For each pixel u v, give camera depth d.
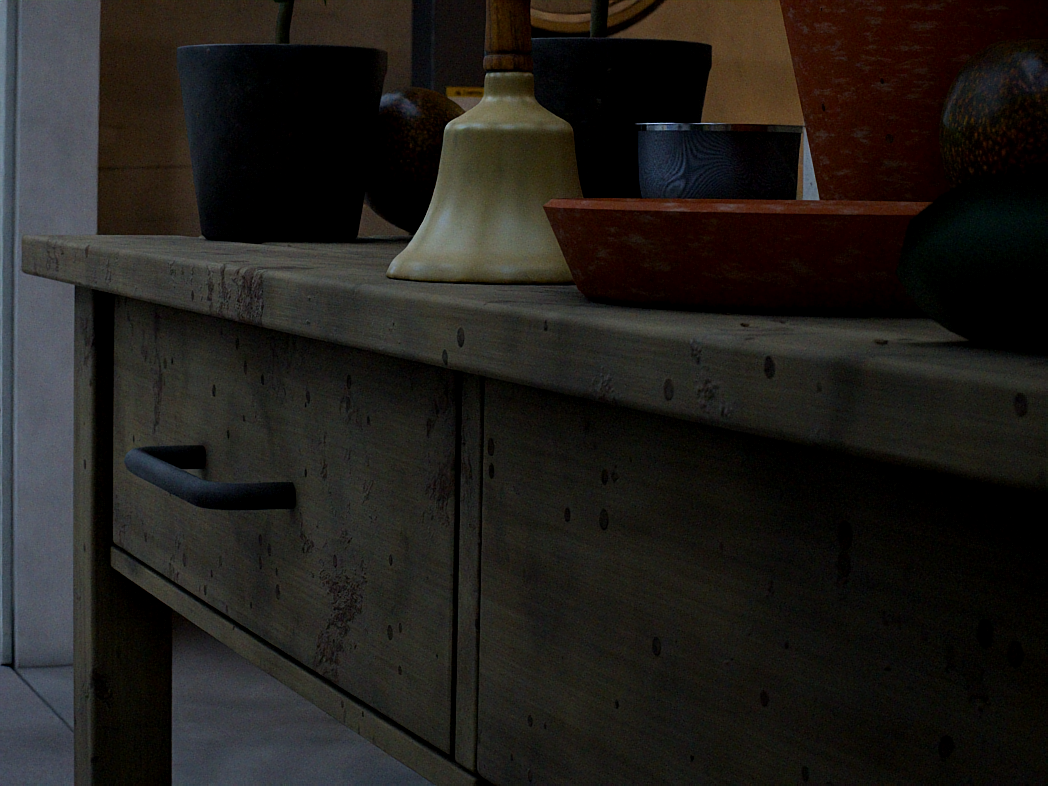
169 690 1.221
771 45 5.388
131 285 1.029
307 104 1.171
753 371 0.510
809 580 0.551
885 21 0.824
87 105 4.160
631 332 0.567
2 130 4.134
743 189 0.996
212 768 3.444
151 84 4.889
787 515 0.562
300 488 0.915
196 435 1.055
